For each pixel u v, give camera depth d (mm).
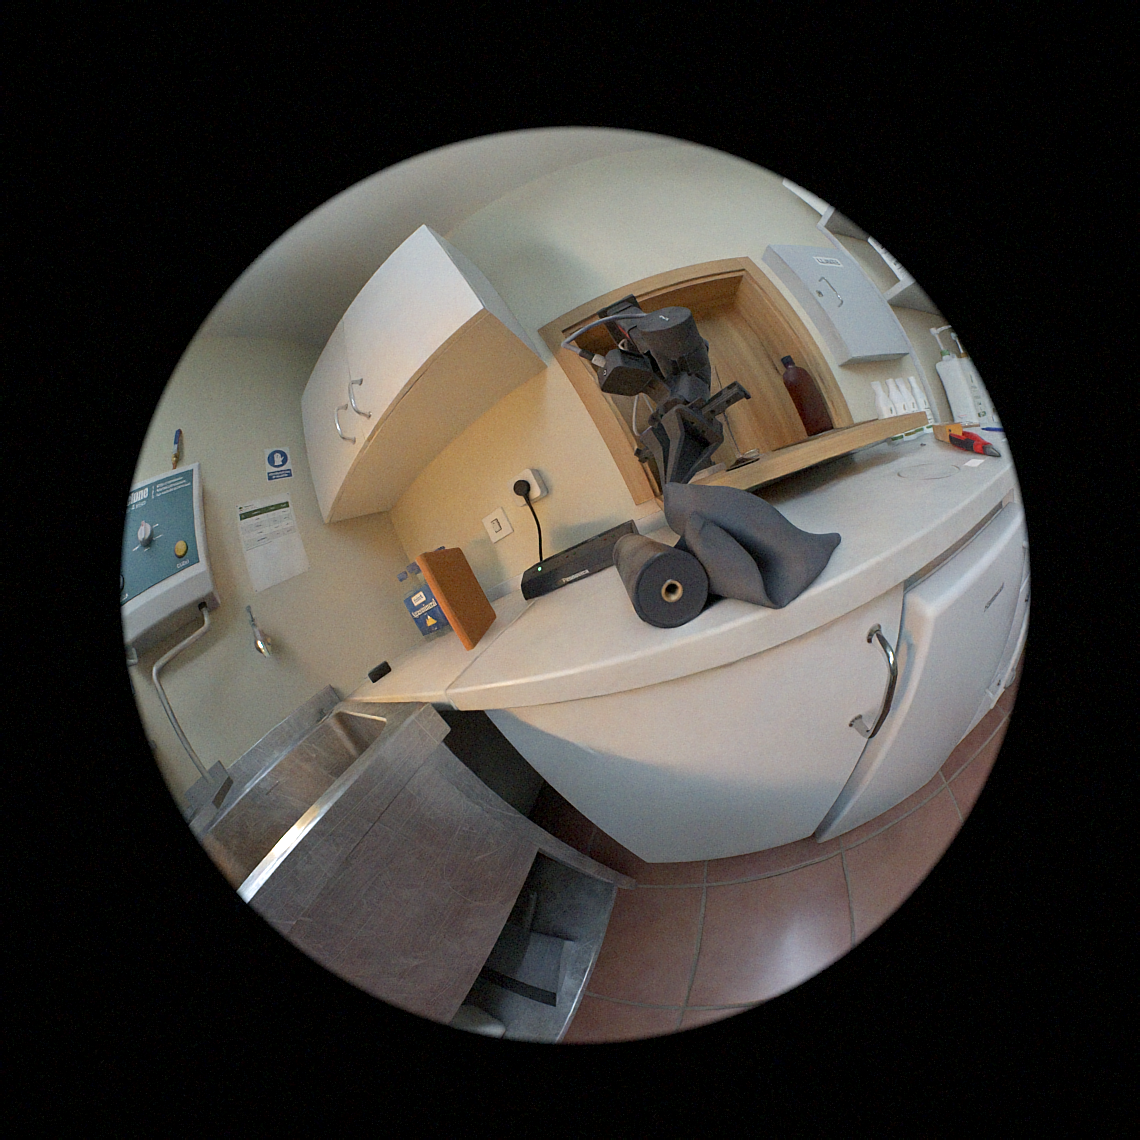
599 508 621
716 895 280
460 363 360
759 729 184
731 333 436
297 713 342
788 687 161
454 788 221
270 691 298
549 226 271
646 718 212
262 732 232
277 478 401
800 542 119
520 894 366
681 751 218
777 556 134
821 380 307
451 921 95
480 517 725
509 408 582
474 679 247
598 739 241
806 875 178
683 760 223
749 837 278
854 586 100
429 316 262
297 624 431
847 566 105
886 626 112
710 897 282
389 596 759
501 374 464
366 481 547
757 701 174
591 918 266
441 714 755
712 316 428
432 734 229
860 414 292
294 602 436
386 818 136
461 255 274
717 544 140
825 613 113
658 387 206
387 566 782
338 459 447
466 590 430
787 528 132
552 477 625
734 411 545
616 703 215
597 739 241
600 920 256
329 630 523
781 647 153
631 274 338
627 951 192
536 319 458
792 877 202
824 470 336
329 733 362
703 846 322
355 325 285
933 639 71
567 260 345
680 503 199
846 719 149
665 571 155
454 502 732
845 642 132
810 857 219
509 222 263
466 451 660
